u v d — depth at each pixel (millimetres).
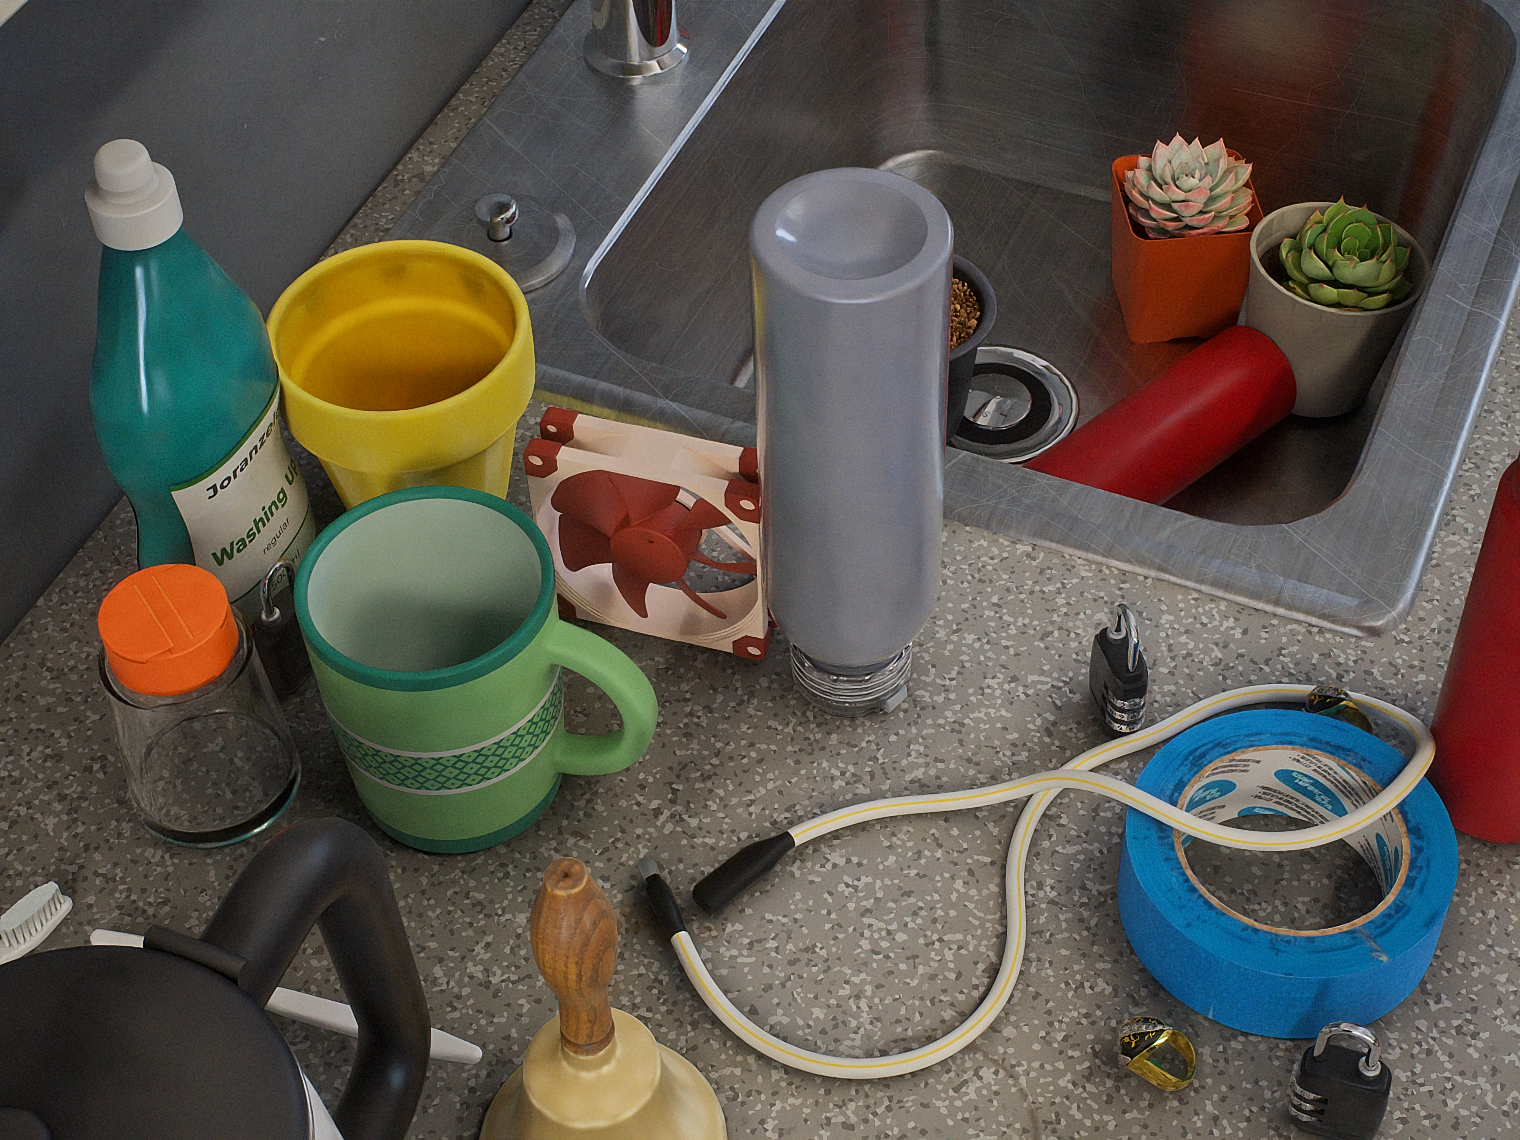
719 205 1236
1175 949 835
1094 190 1406
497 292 974
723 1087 835
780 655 962
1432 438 1027
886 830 905
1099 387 1301
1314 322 1220
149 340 853
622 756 876
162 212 830
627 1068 774
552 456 907
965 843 900
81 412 990
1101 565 989
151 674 842
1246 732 881
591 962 715
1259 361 1236
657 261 1182
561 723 894
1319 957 817
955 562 992
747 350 1318
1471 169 1148
